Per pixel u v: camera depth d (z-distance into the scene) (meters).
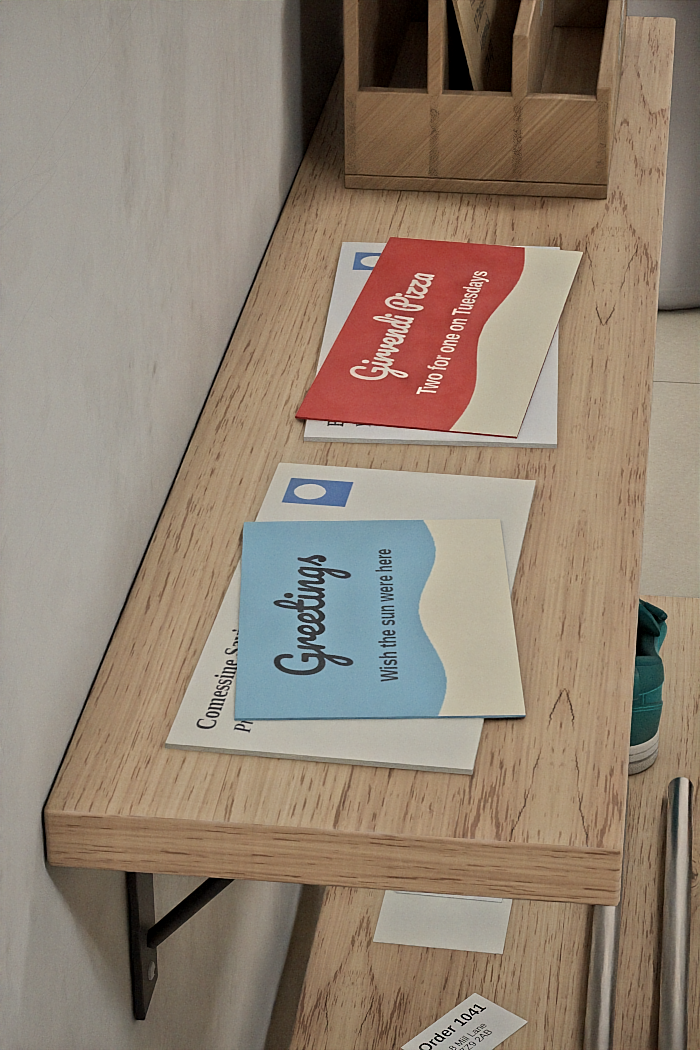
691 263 4.189
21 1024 0.905
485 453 1.146
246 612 1.022
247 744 0.943
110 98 0.964
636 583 1.047
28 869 0.902
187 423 1.158
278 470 1.128
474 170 1.404
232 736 0.948
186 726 0.954
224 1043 1.365
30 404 0.868
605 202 1.399
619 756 0.939
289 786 0.924
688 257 4.182
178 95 1.094
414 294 1.287
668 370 4.058
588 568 1.057
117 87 0.975
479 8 1.449
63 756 0.947
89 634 0.979
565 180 1.400
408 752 0.938
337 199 1.405
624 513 1.097
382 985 1.492
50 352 0.892
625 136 1.486
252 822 0.906
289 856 0.909
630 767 1.669
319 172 1.440
